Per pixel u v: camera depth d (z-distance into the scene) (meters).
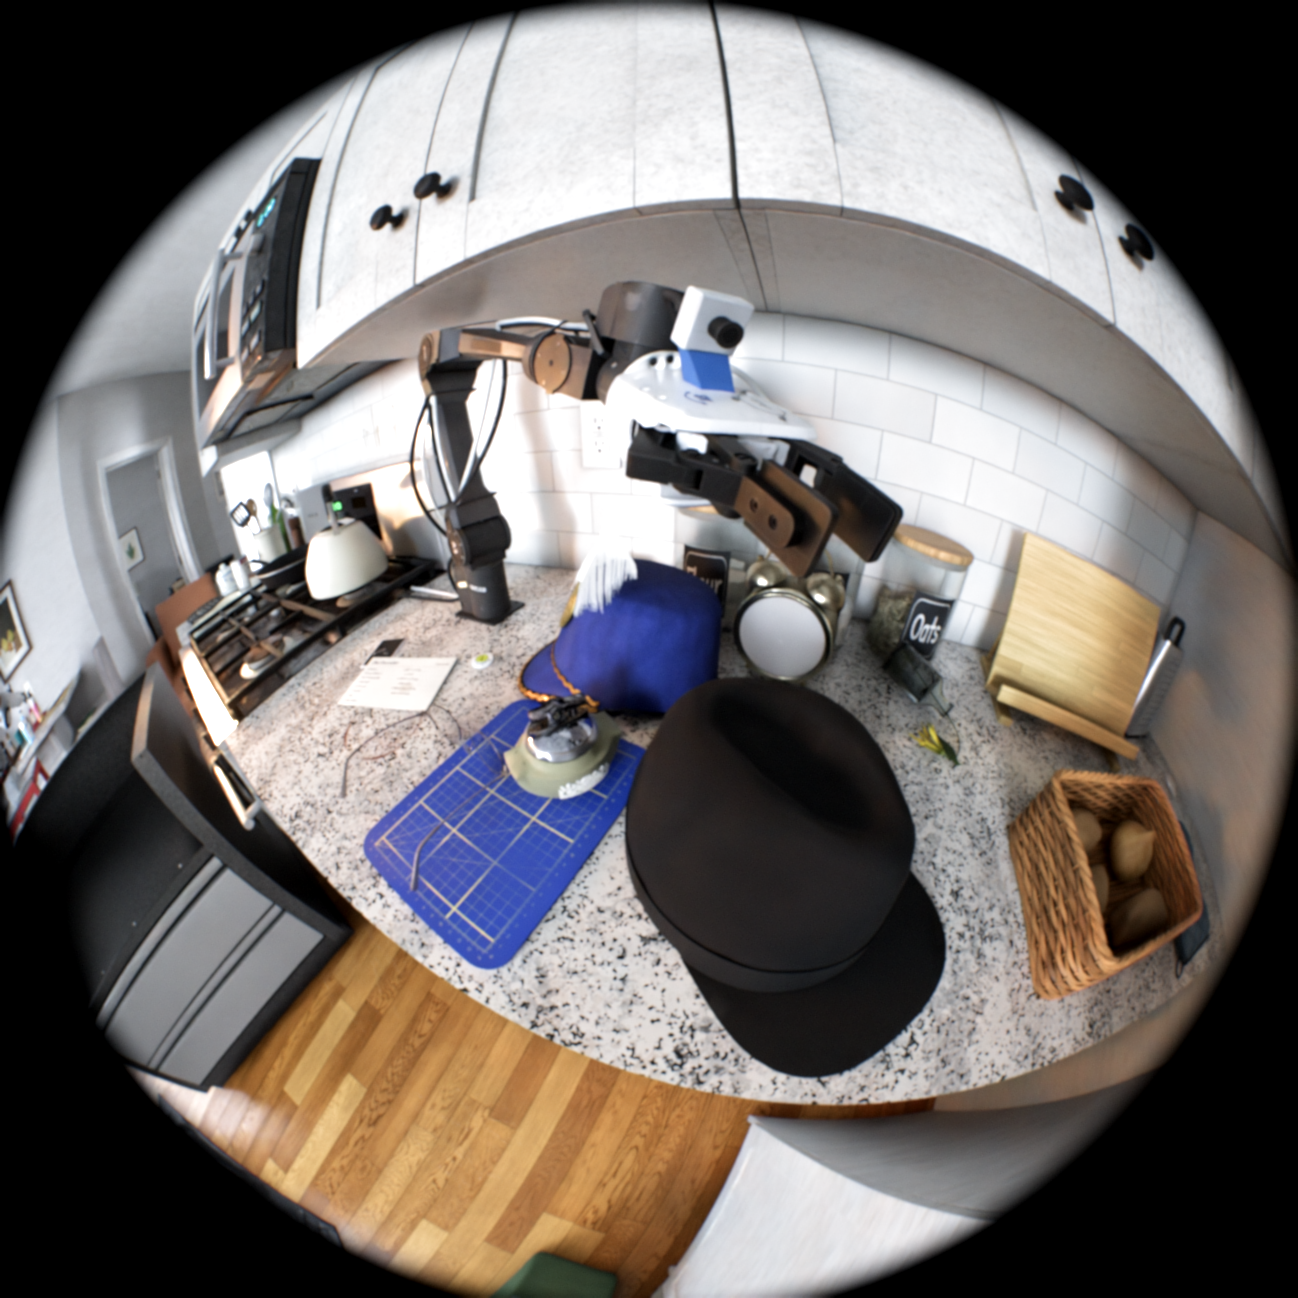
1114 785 0.172
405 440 0.671
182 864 0.295
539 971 0.191
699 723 0.235
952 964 0.160
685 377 0.177
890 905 0.149
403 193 0.124
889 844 0.144
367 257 0.184
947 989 0.145
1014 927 0.163
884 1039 0.129
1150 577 0.248
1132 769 0.235
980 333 0.200
